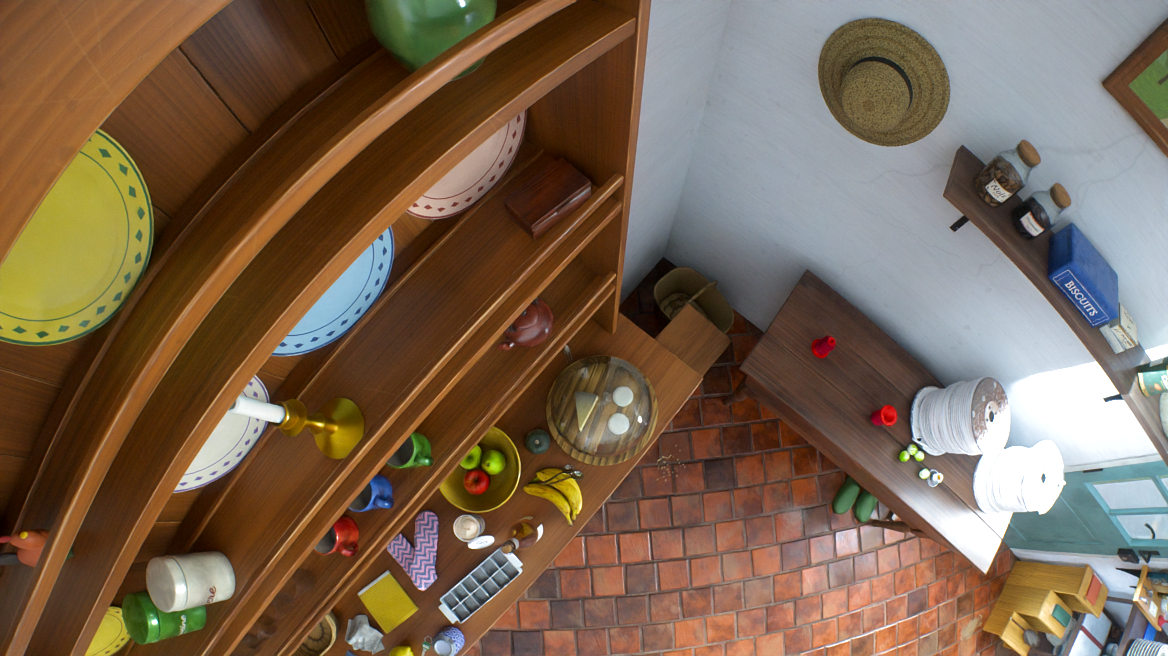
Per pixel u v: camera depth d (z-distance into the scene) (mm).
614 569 1885
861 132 984
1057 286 645
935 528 1170
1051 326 859
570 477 1141
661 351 1301
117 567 190
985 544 1126
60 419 218
